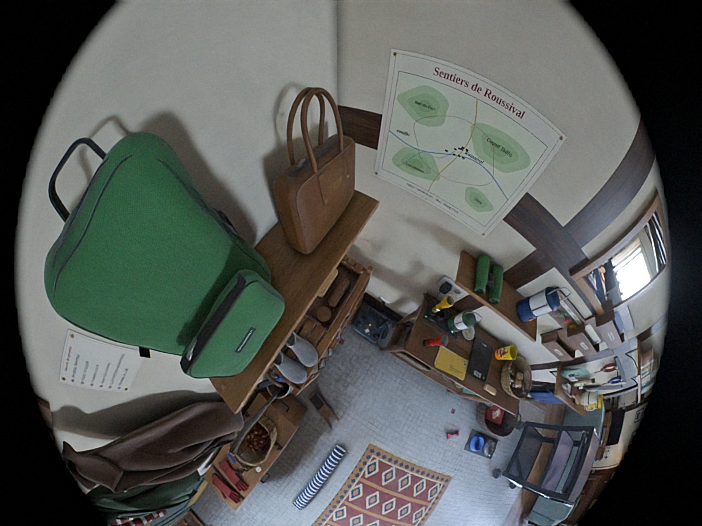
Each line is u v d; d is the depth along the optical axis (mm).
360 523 685
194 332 196
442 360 728
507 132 227
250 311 231
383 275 1113
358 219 512
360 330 1510
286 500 794
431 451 1018
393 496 824
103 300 65
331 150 344
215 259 200
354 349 1507
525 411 998
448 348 757
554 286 336
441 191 471
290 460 1008
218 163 253
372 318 1561
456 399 1231
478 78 189
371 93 365
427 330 809
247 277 212
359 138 507
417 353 757
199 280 182
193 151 197
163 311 138
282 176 289
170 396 304
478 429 1044
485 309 689
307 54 250
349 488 889
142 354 125
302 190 290
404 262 874
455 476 840
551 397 557
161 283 129
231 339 210
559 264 288
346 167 385
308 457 1034
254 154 317
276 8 123
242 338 233
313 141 459
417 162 454
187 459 235
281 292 403
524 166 244
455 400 1228
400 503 776
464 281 505
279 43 188
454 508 637
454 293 762
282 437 806
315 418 1211
